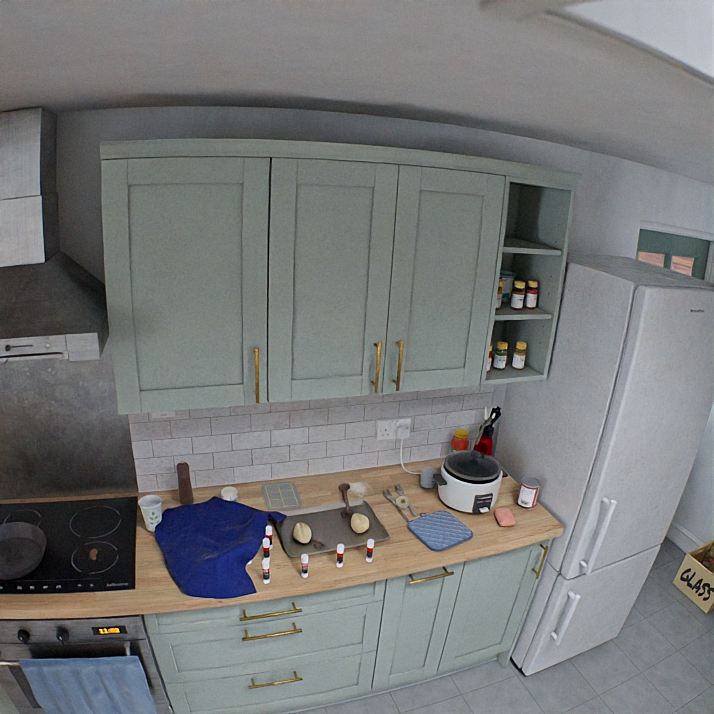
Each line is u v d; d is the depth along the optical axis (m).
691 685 1.925
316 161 1.371
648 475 1.785
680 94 0.695
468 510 1.890
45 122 1.227
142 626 1.395
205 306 1.428
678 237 2.482
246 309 1.461
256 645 1.628
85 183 1.470
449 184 1.515
